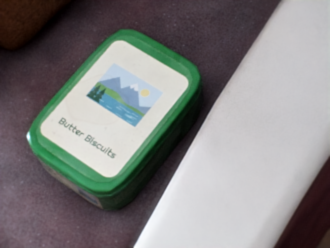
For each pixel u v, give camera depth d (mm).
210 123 702
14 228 864
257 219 684
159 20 974
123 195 832
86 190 816
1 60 965
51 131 836
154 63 864
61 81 945
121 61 869
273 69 685
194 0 984
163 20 973
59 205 877
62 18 987
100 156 817
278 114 676
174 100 839
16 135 916
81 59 956
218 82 927
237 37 954
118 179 801
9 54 968
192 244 709
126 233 853
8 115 929
